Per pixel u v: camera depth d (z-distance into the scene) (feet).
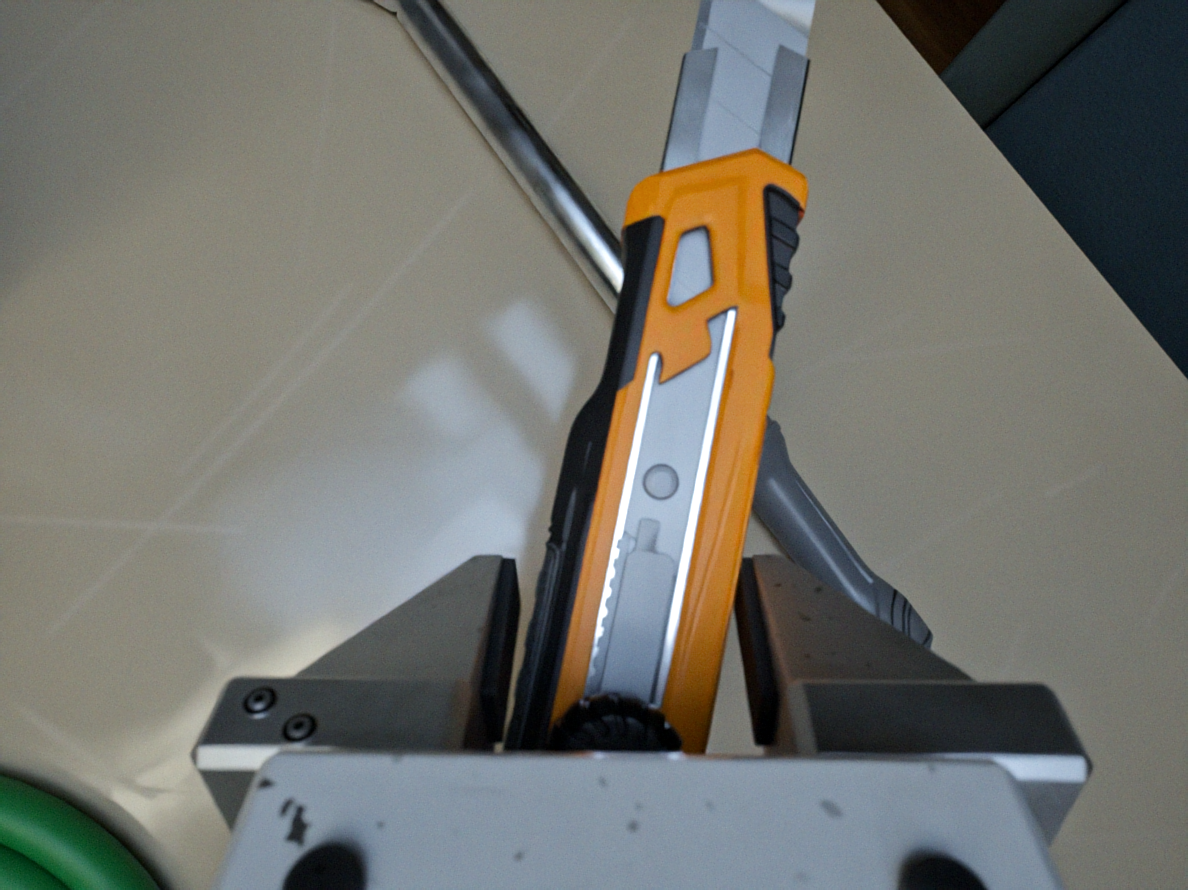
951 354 0.888
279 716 0.290
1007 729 0.274
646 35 0.908
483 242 0.858
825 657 0.322
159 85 0.850
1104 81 1.036
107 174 0.832
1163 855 0.833
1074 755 0.266
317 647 0.788
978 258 0.906
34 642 0.766
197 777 0.762
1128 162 1.076
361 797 0.224
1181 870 0.833
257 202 0.842
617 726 0.351
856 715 0.281
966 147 0.924
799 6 0.428
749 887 0.201
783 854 0.207
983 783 0.221
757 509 0.801
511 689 0.798
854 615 0.347
